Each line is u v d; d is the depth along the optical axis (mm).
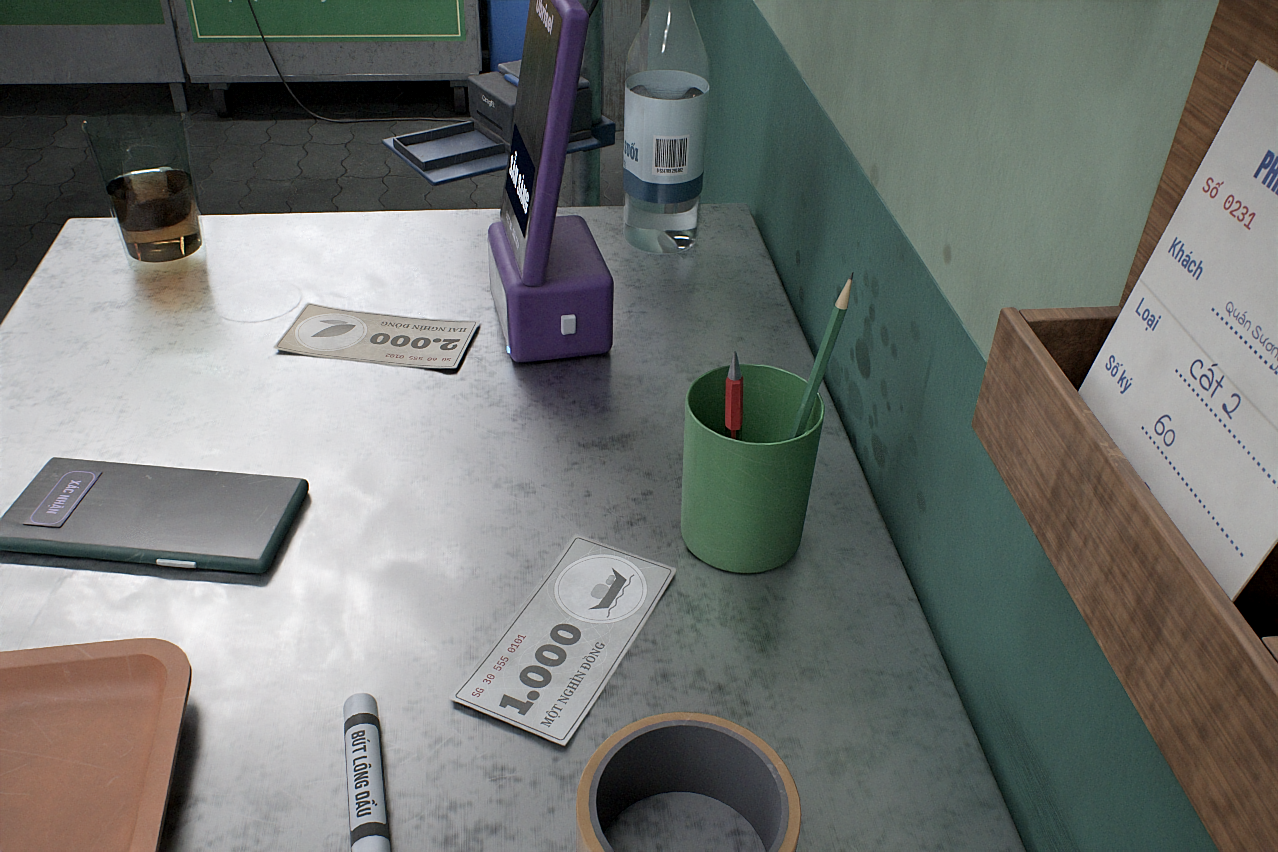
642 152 878
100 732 531
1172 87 384
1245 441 309
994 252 531
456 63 3113
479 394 766
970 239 558
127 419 731
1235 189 323
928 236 613
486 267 907
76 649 549
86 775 511
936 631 624
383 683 563
